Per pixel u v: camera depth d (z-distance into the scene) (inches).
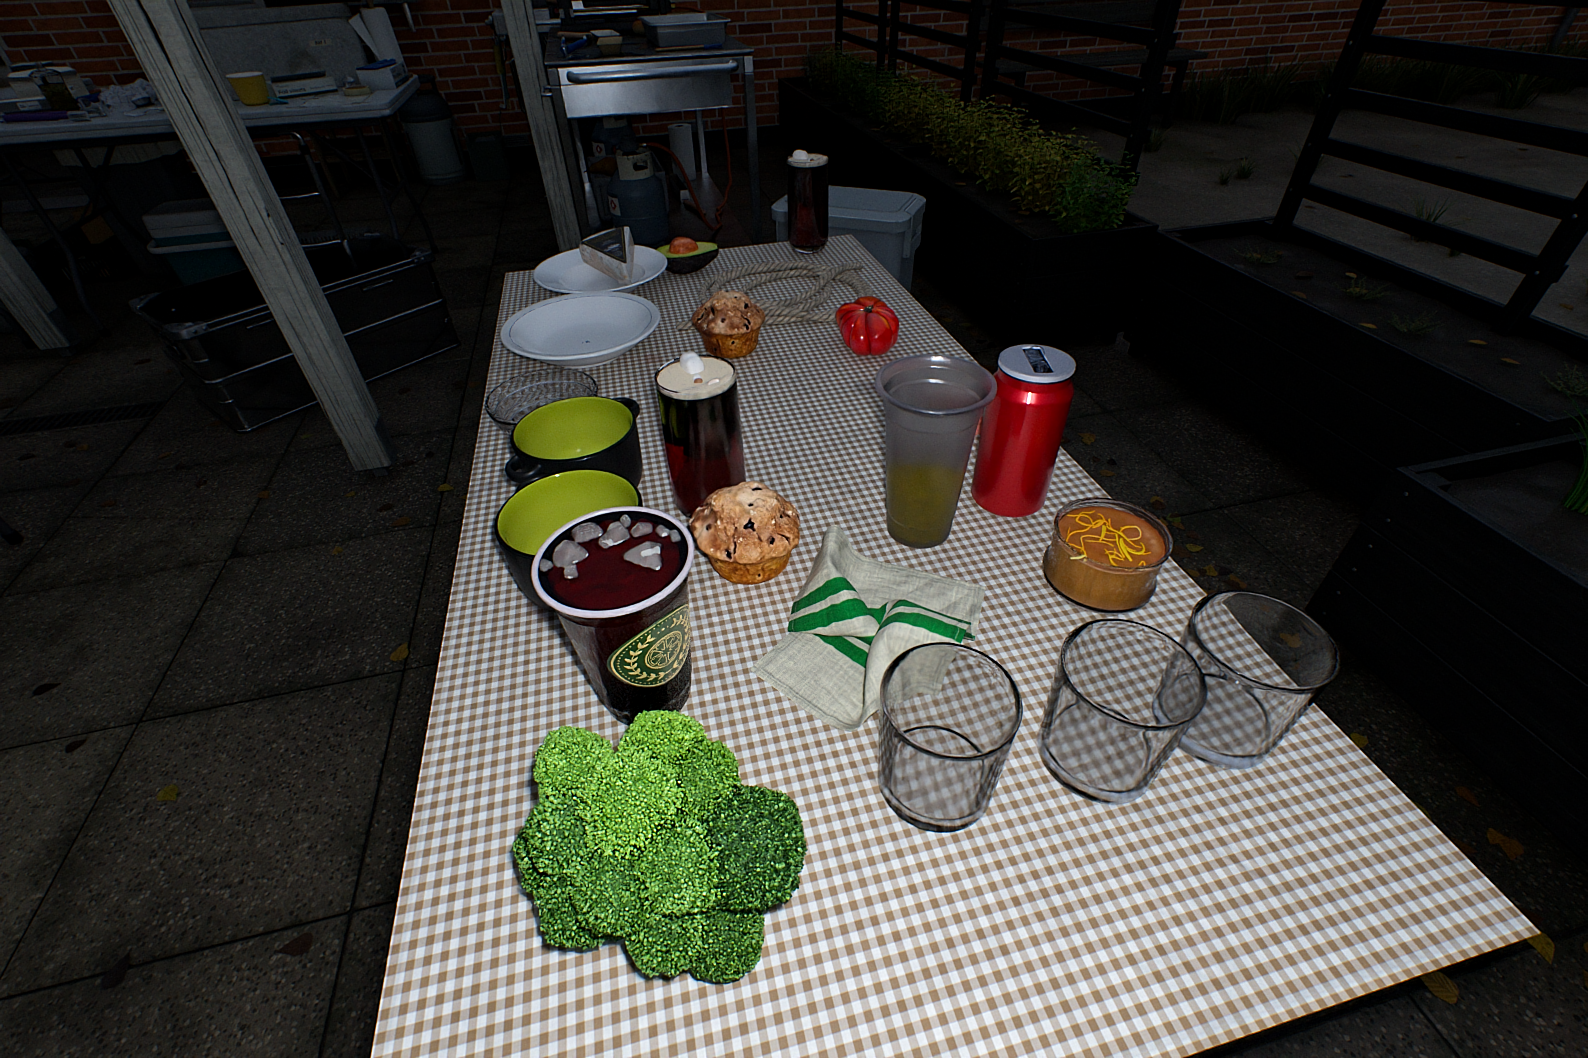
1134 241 89.78
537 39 95.44
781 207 76.36
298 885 45.14
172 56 53.18
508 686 20.64
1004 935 15.19
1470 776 48.67
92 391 97.52
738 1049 13.76
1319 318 68.71
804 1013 14.19
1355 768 17.94
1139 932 15.16
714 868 12.66
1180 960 14.73
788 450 29.70
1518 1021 37.88
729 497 22.45
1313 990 14.26
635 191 97.61
